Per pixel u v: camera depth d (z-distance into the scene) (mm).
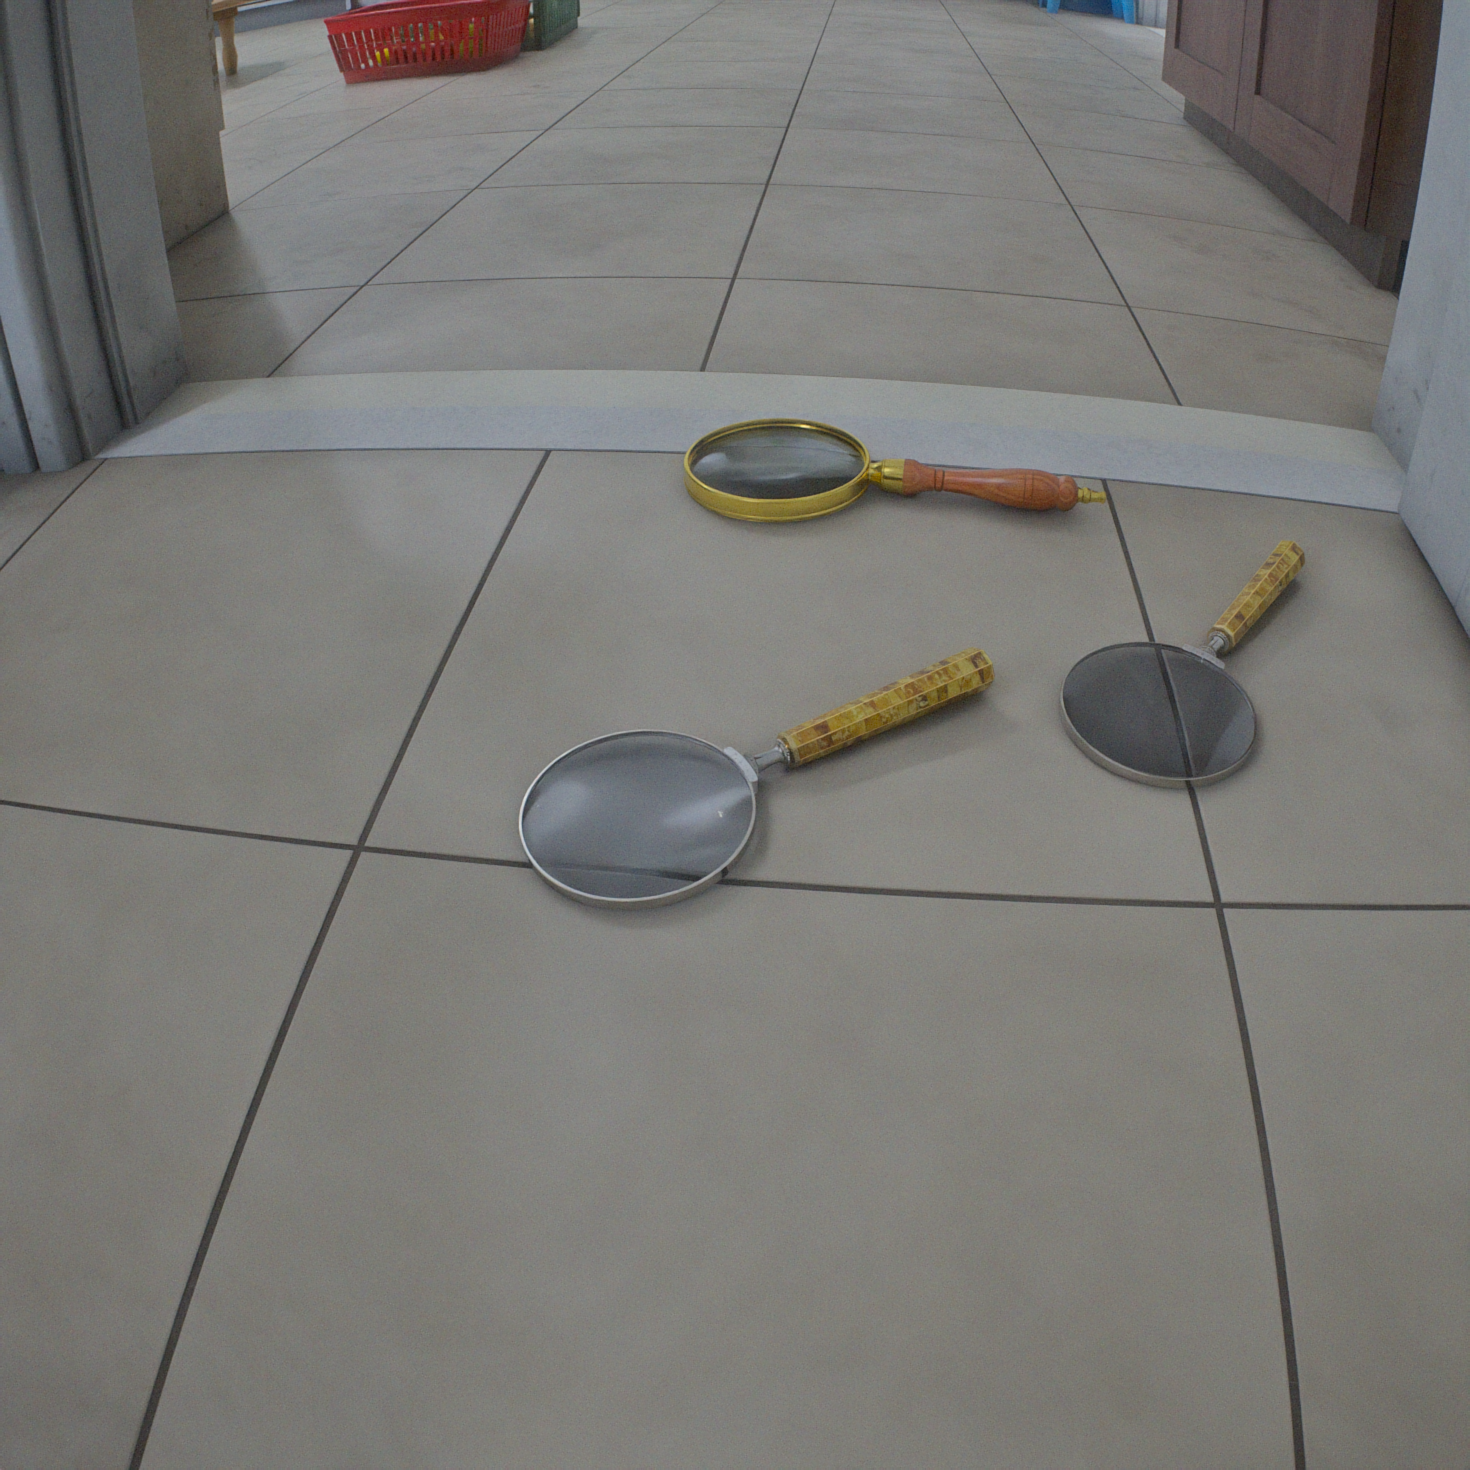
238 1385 276
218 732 502
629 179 1230
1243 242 1117
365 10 2083
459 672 534
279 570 605
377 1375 284
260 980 395
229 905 423
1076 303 919
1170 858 442
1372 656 545
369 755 490
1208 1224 320
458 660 541
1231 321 911
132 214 708
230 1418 267
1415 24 850
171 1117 347
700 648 547
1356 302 992
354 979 398
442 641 553
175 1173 331
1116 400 767
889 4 3072
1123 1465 262
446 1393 282
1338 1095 353
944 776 480
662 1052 378
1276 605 578
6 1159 325
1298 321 929
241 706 516
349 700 519
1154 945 409
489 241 1056
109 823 455
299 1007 387
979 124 1522
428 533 630
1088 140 1483
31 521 665
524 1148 348
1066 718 499
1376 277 1035
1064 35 2652
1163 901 426
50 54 576
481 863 444
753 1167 344
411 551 616
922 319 875
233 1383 276
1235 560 611
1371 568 610
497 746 495
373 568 604
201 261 1091
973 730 502
